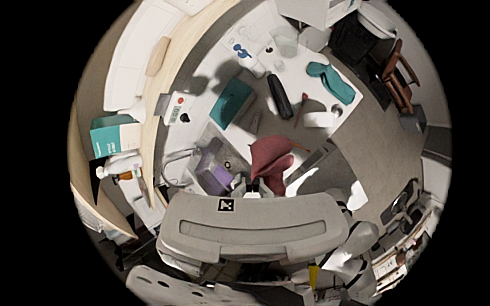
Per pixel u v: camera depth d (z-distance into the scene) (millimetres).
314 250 51
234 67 489
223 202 103
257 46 448
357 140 1109
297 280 2110
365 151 1082
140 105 171
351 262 139
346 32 467
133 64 104
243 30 282
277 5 215
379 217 1017
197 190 876
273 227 82
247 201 108
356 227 203
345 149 1191
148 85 178
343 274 110
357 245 148
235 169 888
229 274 1568
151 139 209
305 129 512
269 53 483
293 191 570
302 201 108
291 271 2008
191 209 88
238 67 509
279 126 551
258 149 260
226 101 518
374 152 1024
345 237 55
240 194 125
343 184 471
